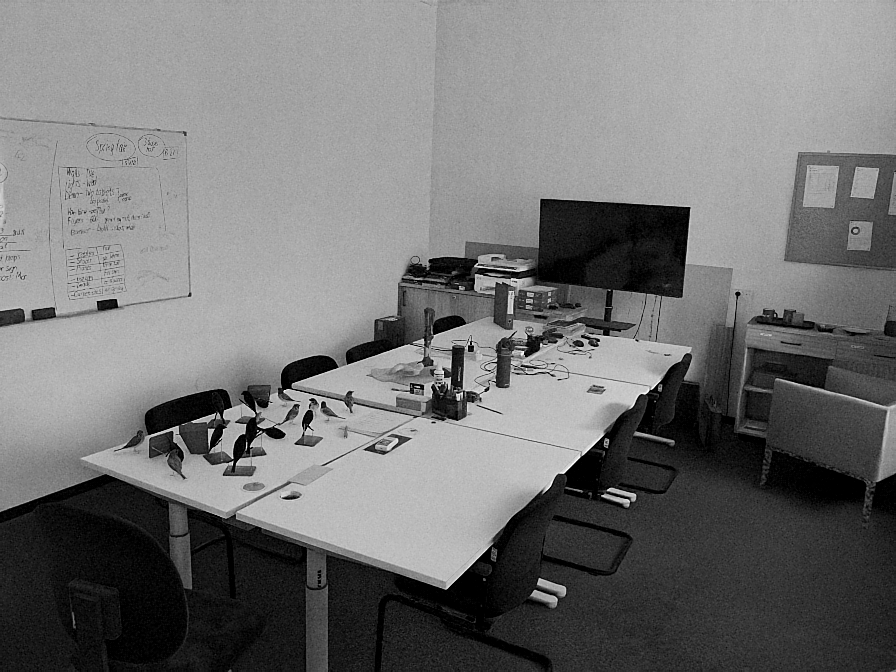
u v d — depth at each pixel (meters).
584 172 6.086
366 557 2.164
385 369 4.151
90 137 3.838
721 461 5.011
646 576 3.491
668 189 5.761
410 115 6.408
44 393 3.842
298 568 3.438
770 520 4.134
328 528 2.320
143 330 4.331
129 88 4.015
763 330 5.178
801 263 5.360
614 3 5.729
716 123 5.497
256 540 3.681
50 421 3.894
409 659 2.819
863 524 4.073
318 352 5.783
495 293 5.587
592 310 6.212
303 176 5.340
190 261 4.560
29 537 3.595
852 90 5.007
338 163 5.661
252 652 2.816
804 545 3.851
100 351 4.099
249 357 5.130
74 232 3.839
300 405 3.556
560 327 5.311
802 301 5.399
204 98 4.468
